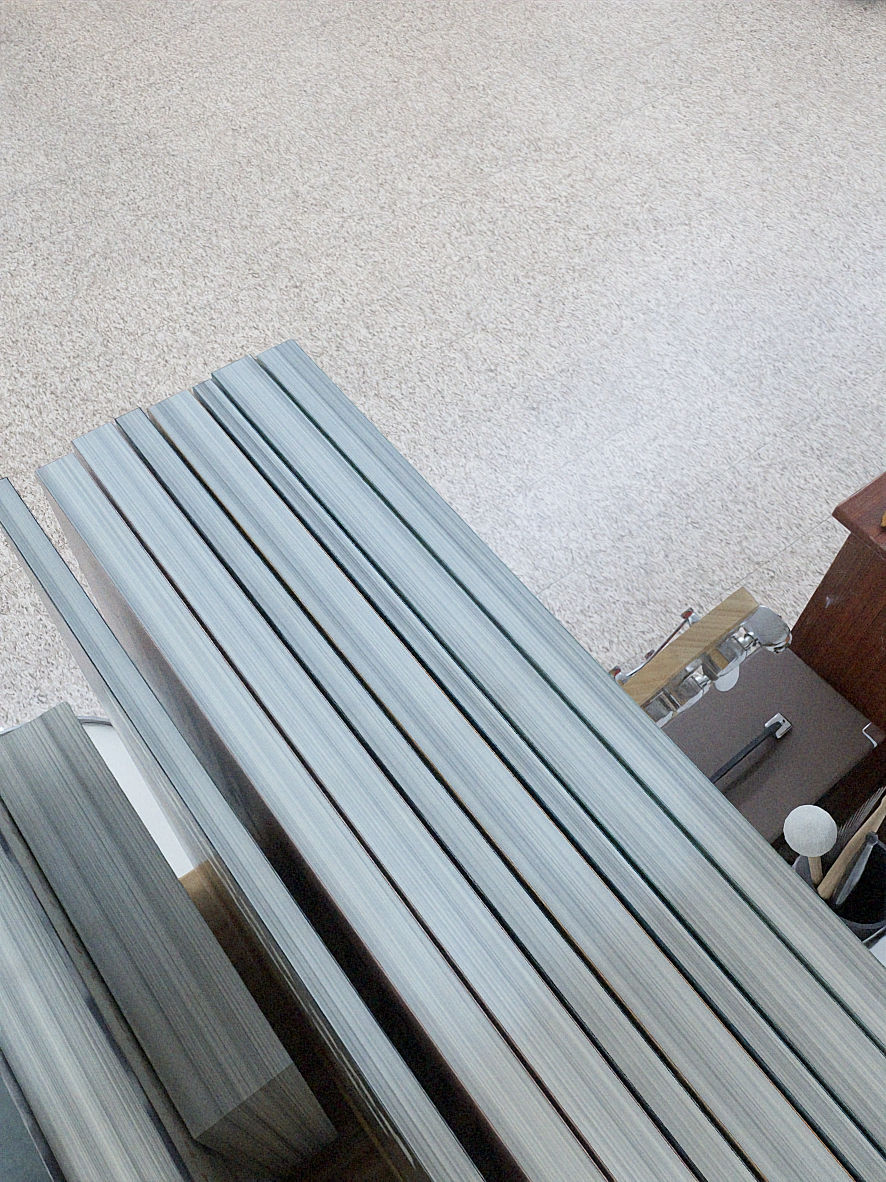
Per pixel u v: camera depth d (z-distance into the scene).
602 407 2.422
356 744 0.213
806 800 1.480
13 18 3.239
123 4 3.304
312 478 0.250
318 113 3.018
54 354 2.457
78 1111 0.240
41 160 2.857
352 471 0.252
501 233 2.752
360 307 2.579
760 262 2.722
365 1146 0.441
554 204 2.825
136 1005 0.279
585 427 2.387
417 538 0.244
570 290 2.639
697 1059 0.182
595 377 2.474
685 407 2.431
